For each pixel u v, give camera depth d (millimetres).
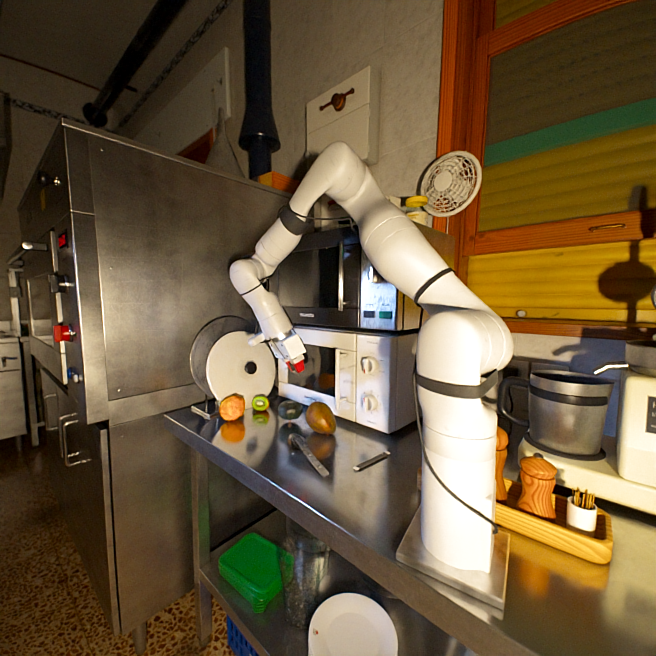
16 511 1774
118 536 961
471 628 374
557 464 602
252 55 1407
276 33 1584
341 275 801
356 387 863
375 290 787
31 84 2853
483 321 400
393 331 823
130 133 3013
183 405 1071
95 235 865
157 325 993
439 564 424
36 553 1484
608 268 948
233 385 992
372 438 814
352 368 866
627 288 925
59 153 856
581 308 996
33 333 1561
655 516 539
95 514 1021
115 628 976
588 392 599
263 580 962
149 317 974
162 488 1043
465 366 384
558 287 1028
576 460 607
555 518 503
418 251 483
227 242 1145
